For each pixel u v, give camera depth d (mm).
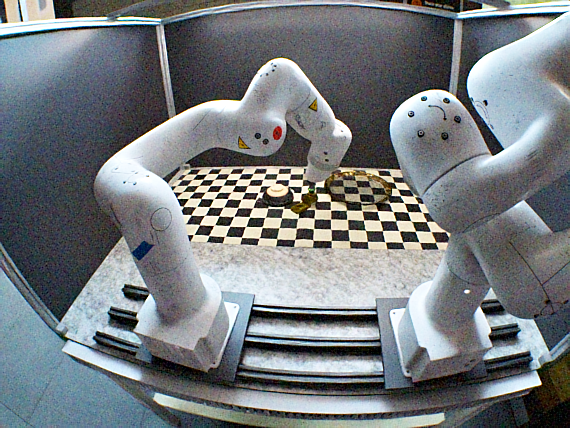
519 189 150
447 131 178
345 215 735
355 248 624
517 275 162
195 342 333
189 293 348
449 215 185
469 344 290
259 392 362
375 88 811
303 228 694
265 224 720
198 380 380
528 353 315
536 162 139
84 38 459
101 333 415
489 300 428
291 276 566
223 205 807
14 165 344
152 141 378
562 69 127
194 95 892
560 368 537
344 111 870
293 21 723
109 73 577
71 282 495
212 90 877
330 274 564
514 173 148
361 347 398
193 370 366
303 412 332
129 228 268
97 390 918
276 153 986
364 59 763
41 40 345
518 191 151
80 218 534
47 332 1142
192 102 907
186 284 339
